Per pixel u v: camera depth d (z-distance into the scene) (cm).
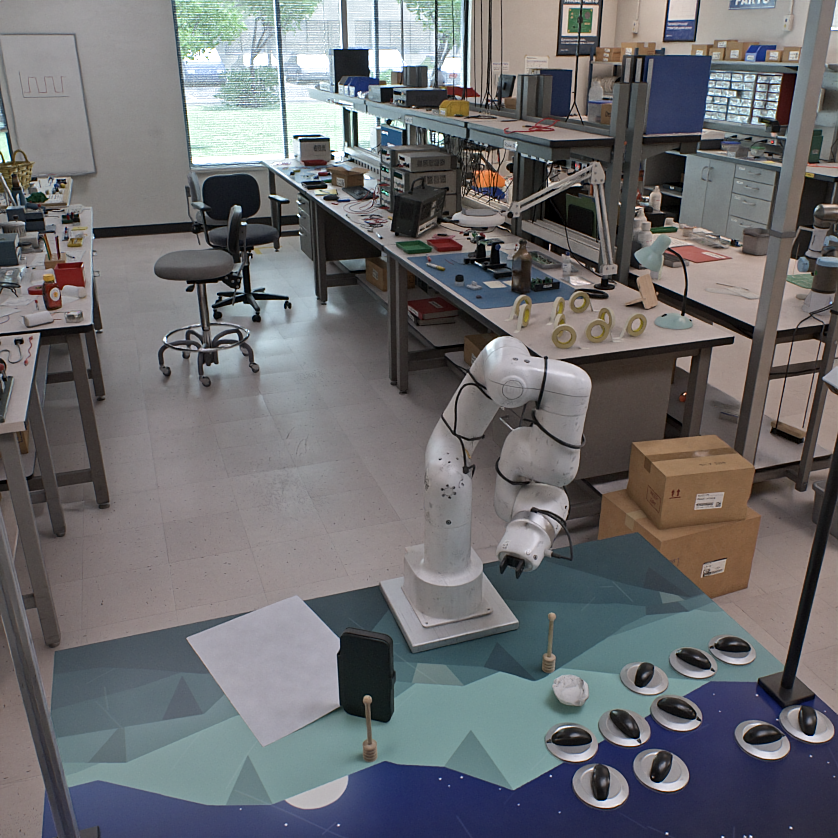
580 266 394.9
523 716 125.3
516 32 891.3
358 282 618.4
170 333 493.8
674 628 144.1
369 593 153.2
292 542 327.0
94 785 113.6
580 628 144.1
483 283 366.4
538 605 149.9
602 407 307.1
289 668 134.8
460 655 137.7
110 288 661.9
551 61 916.8
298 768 116.3
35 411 307.7
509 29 887.6
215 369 498.8
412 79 581.1
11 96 757.1
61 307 334.2
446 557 140.0
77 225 482.6
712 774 115.3
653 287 336.1
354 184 606.6
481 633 141.3
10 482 243.9
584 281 370.3
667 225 482.7
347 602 150.7
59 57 758.0
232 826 107.7
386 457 393.6
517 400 128.2
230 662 136.1
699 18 796.8
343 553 320.0
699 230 462.3
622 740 120.1
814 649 269.4
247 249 582.1
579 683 127.6
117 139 801.3
